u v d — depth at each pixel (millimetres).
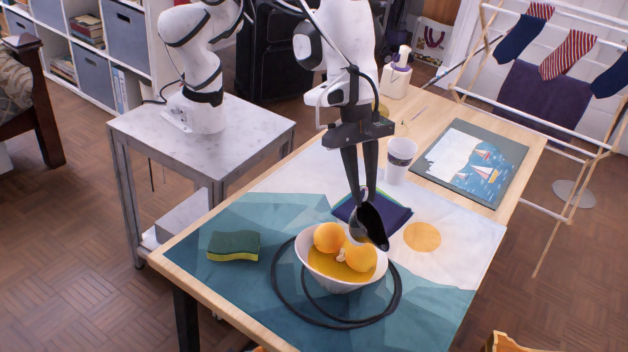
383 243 845
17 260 1786
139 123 1441
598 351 1801
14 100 1915
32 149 2335
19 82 1846
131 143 1406
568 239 2321
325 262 955
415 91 1757
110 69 2463
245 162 1365
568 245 2284
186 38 1221
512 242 2249
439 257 1071
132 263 1820
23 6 2808
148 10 2063
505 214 1232
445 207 1220
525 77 2177
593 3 2774
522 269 2110
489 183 1325
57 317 1618
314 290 949
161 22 1202
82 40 2503
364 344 864
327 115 2992
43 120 2070
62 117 2592
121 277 1791
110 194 2150
